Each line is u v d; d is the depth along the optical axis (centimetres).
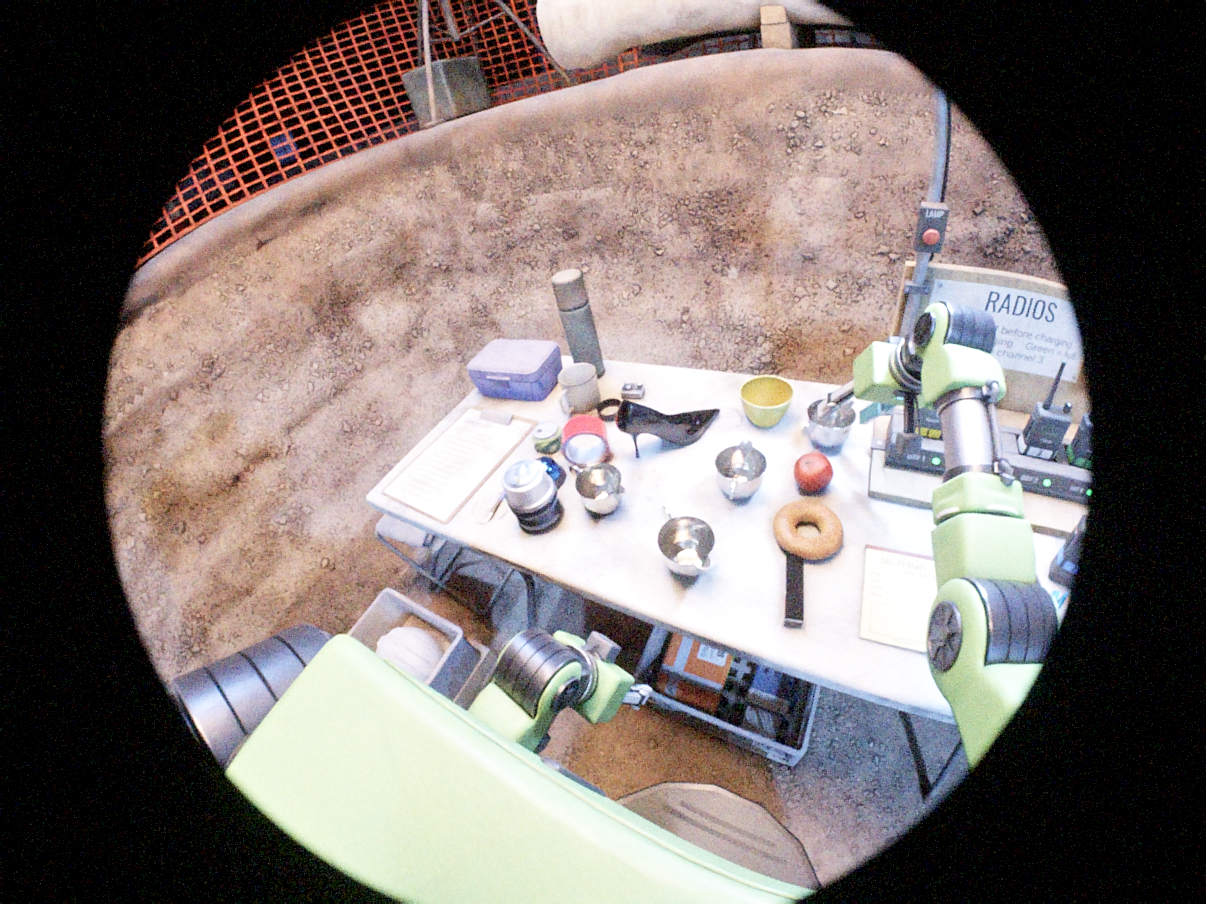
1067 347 57.5
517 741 36.0
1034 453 56.9
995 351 65.6
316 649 20.9
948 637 28.8
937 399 39.6
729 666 114.9
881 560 58.6
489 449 96.1
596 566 69.2
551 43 140.0
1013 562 28.9
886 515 64.3
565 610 144.5
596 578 67.6
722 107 111.2
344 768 10.5
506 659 39.0
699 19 119.9
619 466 84.4
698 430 83.8
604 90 122.2
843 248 118.1
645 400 97.9
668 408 94.2
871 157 101.6
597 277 166.2
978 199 94.1
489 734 11.9
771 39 114.4
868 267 117.9
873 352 51.0
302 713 11.9
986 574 29.3
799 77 97.7
